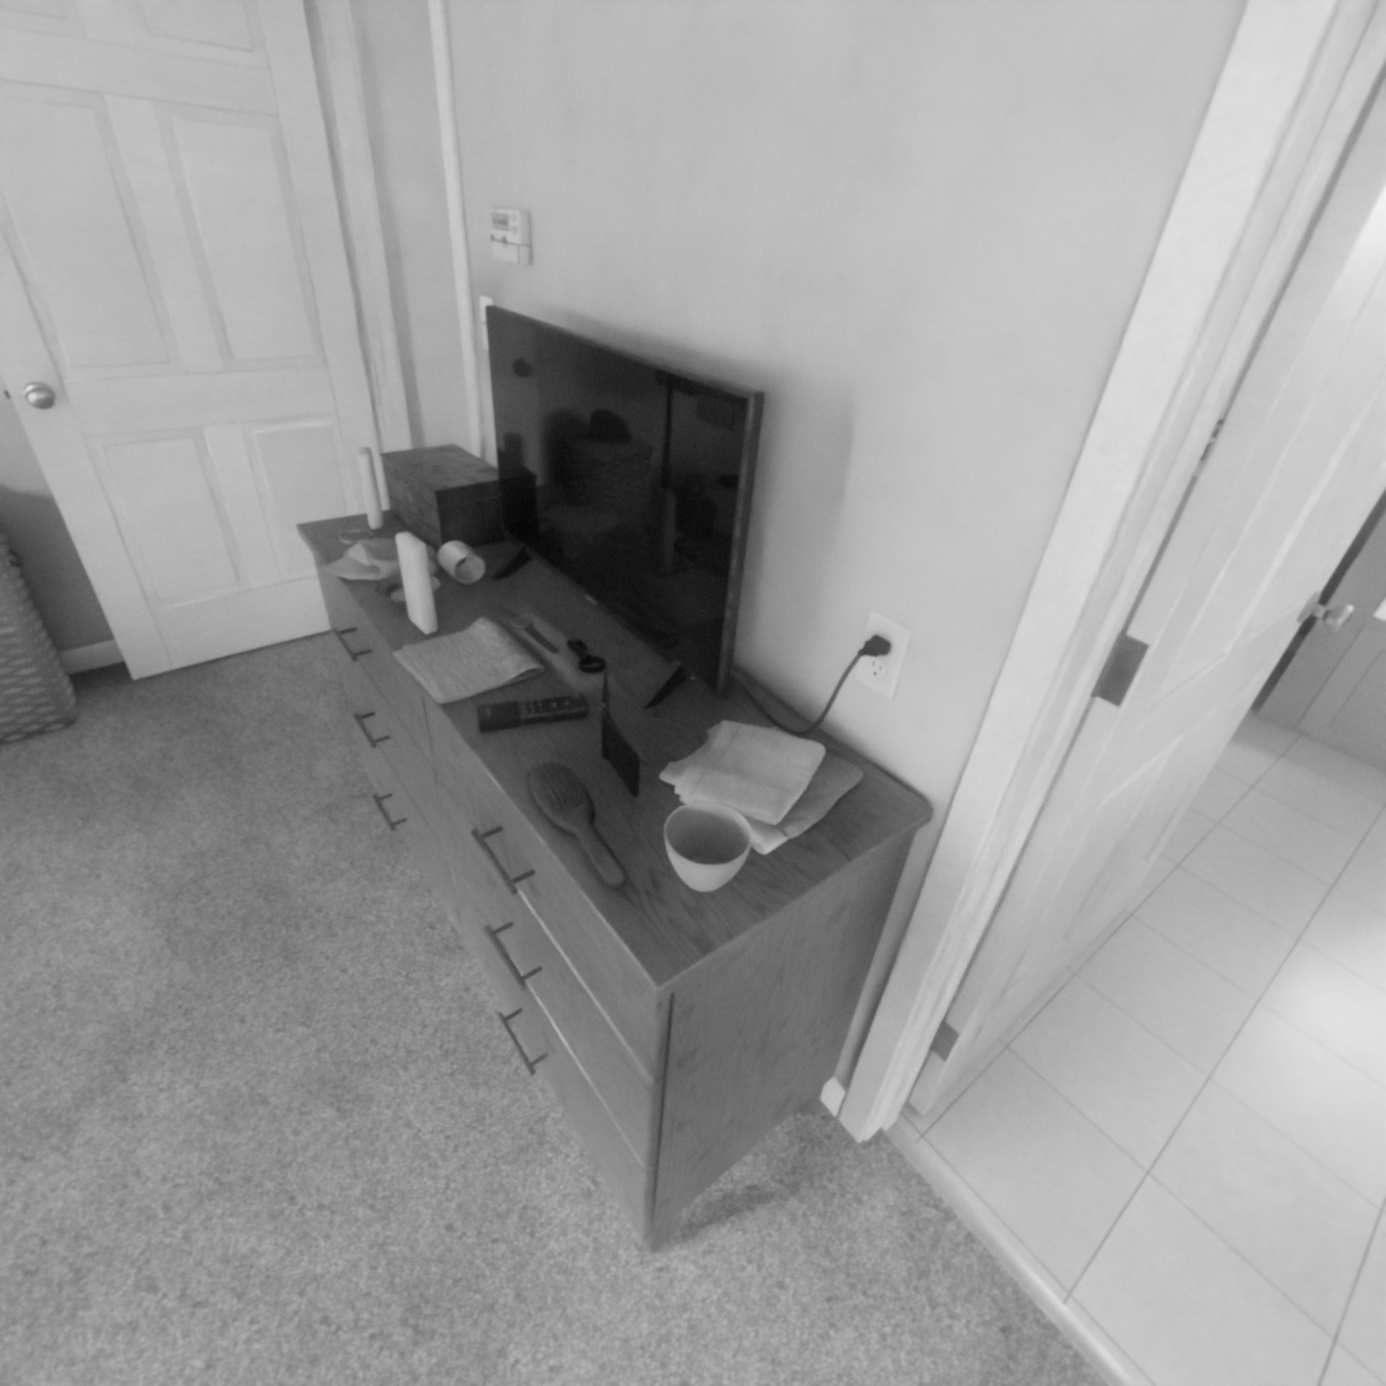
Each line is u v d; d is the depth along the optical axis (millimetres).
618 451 1070
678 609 1068
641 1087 891
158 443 2142
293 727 2268
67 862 1771
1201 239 572
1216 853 2125
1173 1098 1499
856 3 746
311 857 1843
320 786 2059
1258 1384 1130
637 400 994
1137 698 884
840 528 974
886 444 876
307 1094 1369
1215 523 738
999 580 812
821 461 965
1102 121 611
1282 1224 1320
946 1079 1386
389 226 2385
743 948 828
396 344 2474
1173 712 1067
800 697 1143
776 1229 1248
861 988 1204
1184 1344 1163
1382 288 717
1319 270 622
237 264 2069
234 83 1890
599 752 1009
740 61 879
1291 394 687
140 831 1870
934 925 1037
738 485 883
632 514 1090
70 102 1728
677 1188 1095
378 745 1682
